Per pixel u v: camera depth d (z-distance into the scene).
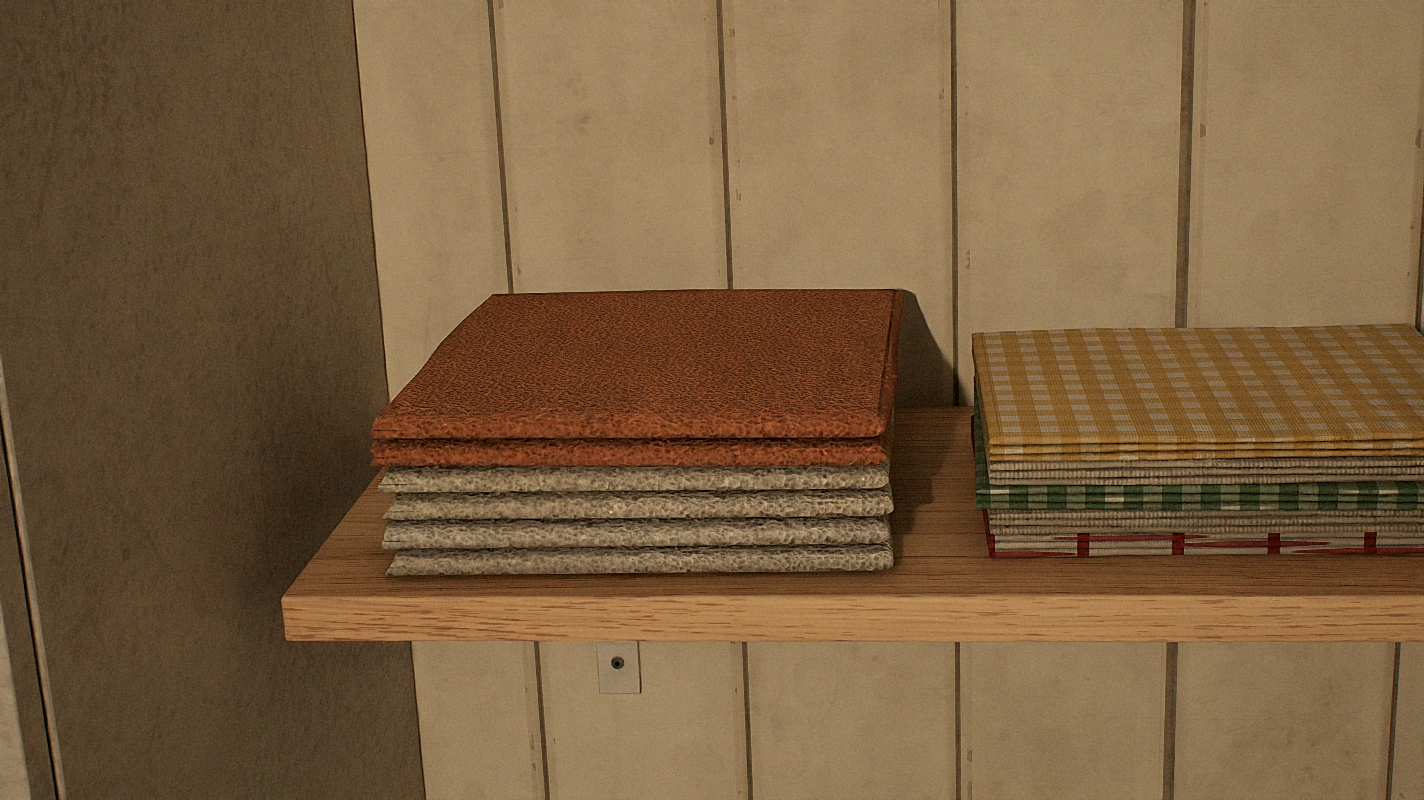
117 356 0.737
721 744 1.156
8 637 0.652
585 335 0.967
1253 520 0.848
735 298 1.022
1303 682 1.110
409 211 1.081
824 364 0.898
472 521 0.867
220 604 0.842
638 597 0.841
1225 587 0.824
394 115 1.067
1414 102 1.013
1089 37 1.021
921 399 1.084
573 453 0.844
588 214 1.072
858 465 0.834
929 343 1.075
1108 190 1.042
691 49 1.041
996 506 0.859
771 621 0.838
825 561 0.851
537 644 1.155
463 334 0.976
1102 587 0.829
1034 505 0.857
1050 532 0.858
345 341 1.030
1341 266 1.041
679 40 1.040
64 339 0.692
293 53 0.950
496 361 0.927
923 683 1.133
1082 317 1.063
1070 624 0.825
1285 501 0.845
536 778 1.175
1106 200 1.044
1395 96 1.013
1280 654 1.106
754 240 1.068
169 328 0.789
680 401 0.853
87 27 0.714
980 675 1.128
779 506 0.846
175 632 0.791
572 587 0.854
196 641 0.814
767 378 0.882
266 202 0.908
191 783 0.807
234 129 0.867
